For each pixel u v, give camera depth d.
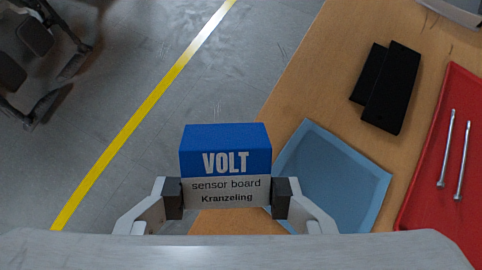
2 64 1.112
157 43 1.560
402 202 0.367
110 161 1.276
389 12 0.512
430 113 0.424
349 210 0.358
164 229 1.163
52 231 0.112
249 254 0.108
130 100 1.408
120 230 0.124
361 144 0.400
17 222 1.141
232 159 0.148
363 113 0.410
